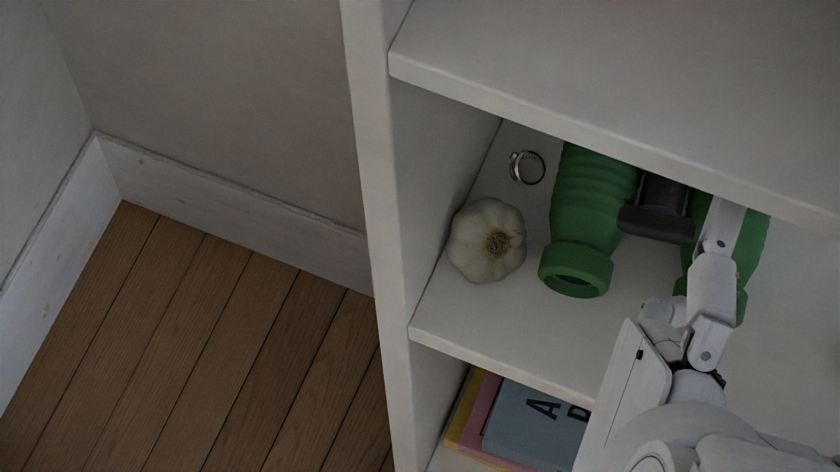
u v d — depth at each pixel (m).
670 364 0.677
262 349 1.771
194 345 1.774
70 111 1.654
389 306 0.946
